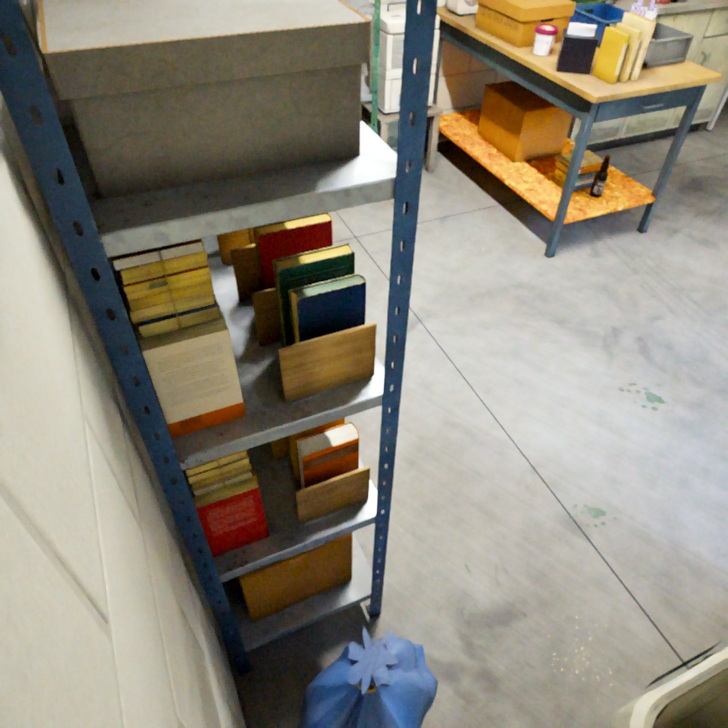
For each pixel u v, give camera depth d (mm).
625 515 2016
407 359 2547
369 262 3063
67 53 581
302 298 935
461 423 2295
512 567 1872
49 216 709
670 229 3355
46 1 709
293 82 694
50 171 576
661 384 2468
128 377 784
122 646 429
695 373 2520
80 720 291
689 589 1832
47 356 467
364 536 1940
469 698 1599
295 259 975
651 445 2235
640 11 2745
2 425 307
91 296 683
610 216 3445
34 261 533
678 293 2923
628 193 3194
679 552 1921
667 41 2692
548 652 1689
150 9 693
